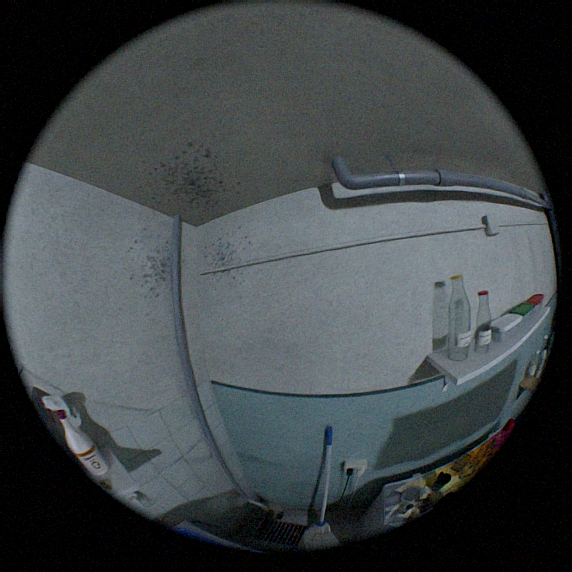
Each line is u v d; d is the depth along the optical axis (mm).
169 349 509
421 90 110
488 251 304
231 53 91
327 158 416
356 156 400
